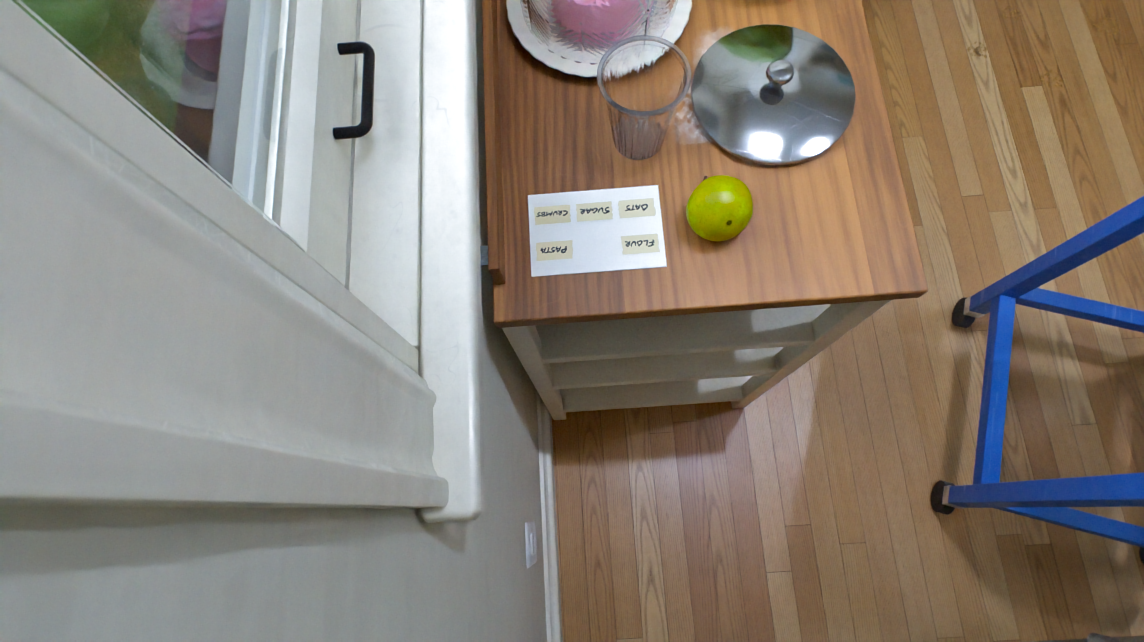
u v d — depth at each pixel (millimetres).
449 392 449
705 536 1424
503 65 778
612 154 736
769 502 1438
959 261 1573
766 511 1433
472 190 498
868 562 1392
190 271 185
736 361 1117
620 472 1473
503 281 691
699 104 733
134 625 170
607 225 710
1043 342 1506
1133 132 1645
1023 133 1661
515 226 717
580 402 1393
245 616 222
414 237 484
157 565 181
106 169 152
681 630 1374
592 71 747
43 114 142
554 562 1293
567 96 761
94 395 143
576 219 712
